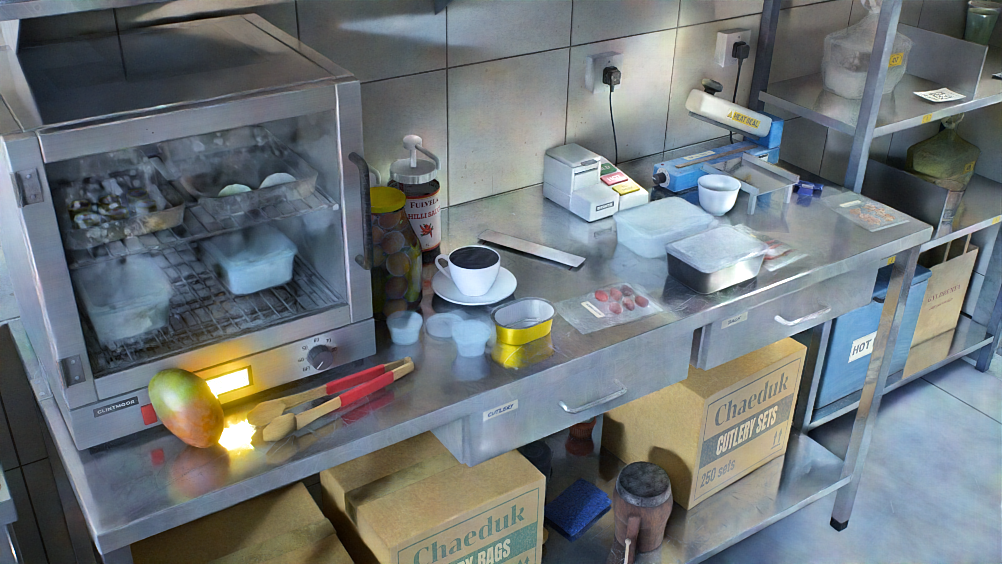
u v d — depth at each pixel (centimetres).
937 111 232.7
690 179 217.1
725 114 215.5
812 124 266.5
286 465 135.9
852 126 222.8
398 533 179.8
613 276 184.2
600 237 198.1
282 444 139.7
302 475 138.1
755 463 238.2
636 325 169.3
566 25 206.0
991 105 296.7
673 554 214.8
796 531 247.7
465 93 199.2
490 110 204.5
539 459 221.3
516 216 205.8
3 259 162.3
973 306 319.7
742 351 188.2
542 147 216.7
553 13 202.8
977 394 300.6
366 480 192.1
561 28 205.6
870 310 261.6
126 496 129.8
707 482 227.2
